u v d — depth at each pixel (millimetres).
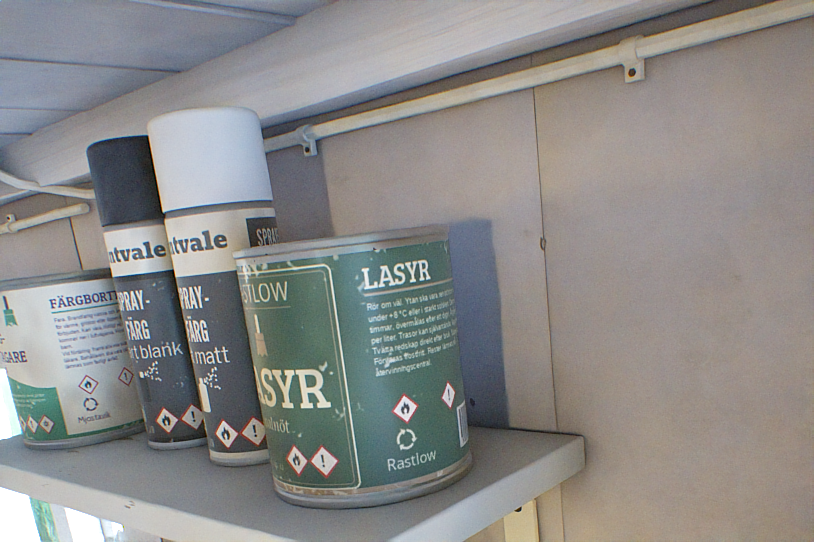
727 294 376
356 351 352
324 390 358
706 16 347
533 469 408
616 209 400
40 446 584
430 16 395
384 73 424
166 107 560
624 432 434
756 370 377
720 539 414
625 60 366
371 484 369
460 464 396
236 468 468
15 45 429
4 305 556
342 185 521
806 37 325
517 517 494
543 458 416
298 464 377
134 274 503
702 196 370
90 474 496
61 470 516
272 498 403
